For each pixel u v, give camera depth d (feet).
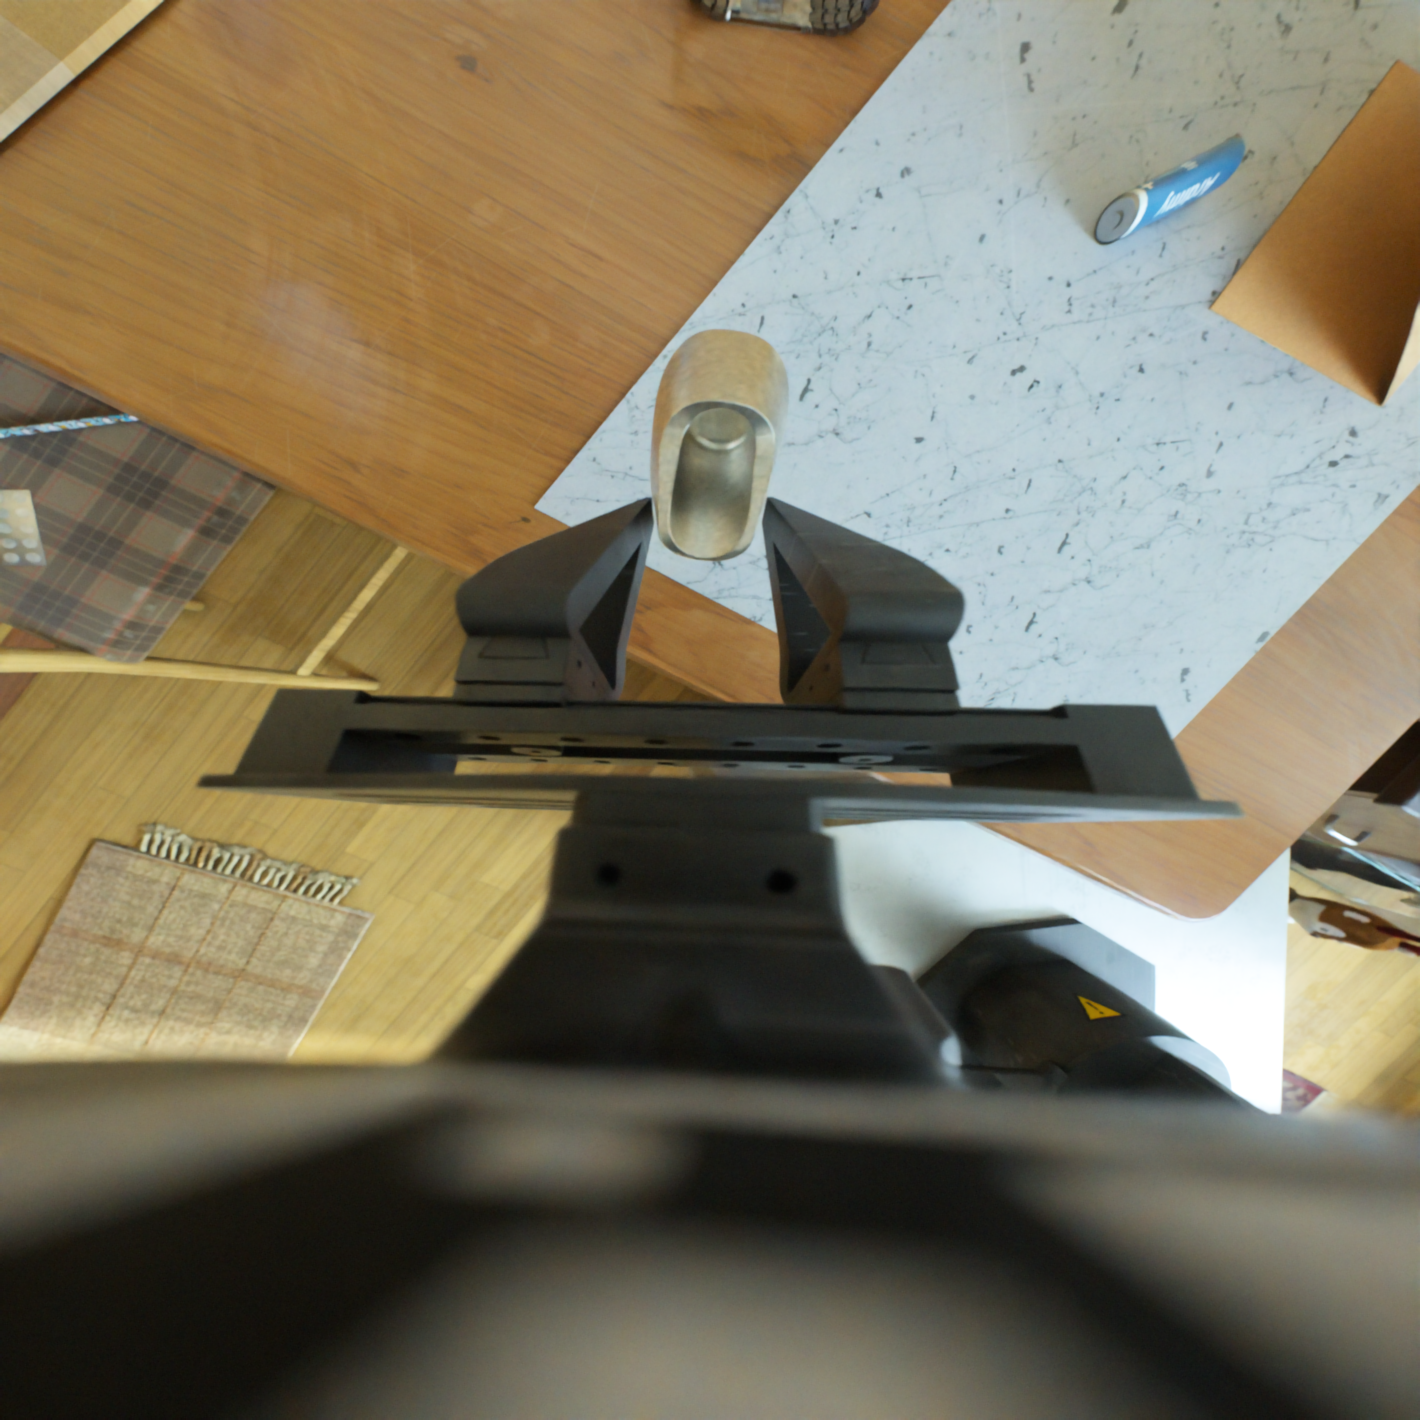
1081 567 0.631
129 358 0.526
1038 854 0.730
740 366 0.311
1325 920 3.032
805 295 0.562
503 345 0.550
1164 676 0.661
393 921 3.101
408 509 0.567
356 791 0.187
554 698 0.229
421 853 3.051
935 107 0.544
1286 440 0.626
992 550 0.620
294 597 2.787
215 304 0.524
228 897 2.974
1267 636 0.663
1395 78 0.571
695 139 0.534
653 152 0.533
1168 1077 0.824
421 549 0.582
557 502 0.575
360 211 0.522
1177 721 0.672
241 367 0.535
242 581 2.755
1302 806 0.708
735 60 0.526
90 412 1.323
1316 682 0.681
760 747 0.244
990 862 1.067
